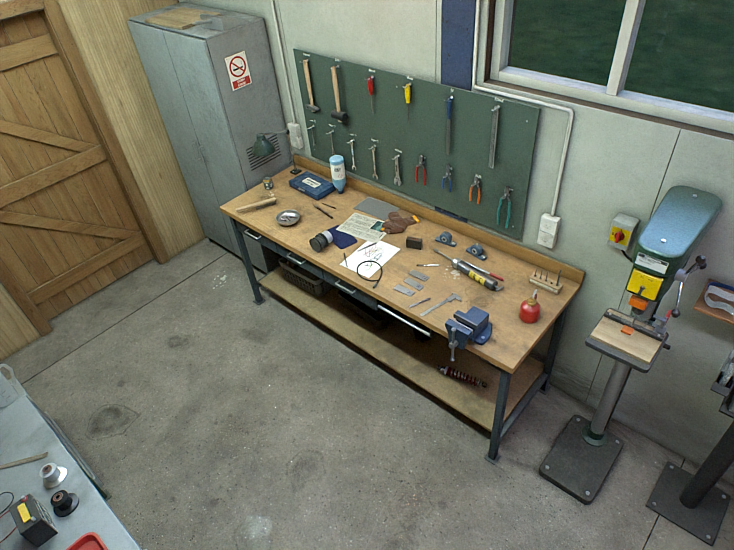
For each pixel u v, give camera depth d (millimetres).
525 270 2732
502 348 2352
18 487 2011
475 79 2385
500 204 2641
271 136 3559
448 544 2583
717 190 1957
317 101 3204
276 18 3071
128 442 3160
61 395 3470
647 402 2785
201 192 4107
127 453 3103
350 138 3187
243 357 3603
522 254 2773
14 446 2153
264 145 3183
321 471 2926
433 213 3067
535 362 3138
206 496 2865
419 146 2834
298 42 3069
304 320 3828
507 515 2667
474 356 3208
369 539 2629
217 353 3649
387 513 2721
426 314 2547
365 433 3087
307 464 2965
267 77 3337
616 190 2234
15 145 3371
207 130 3464
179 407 3327
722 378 2039
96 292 4246
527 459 2887
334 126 3227
